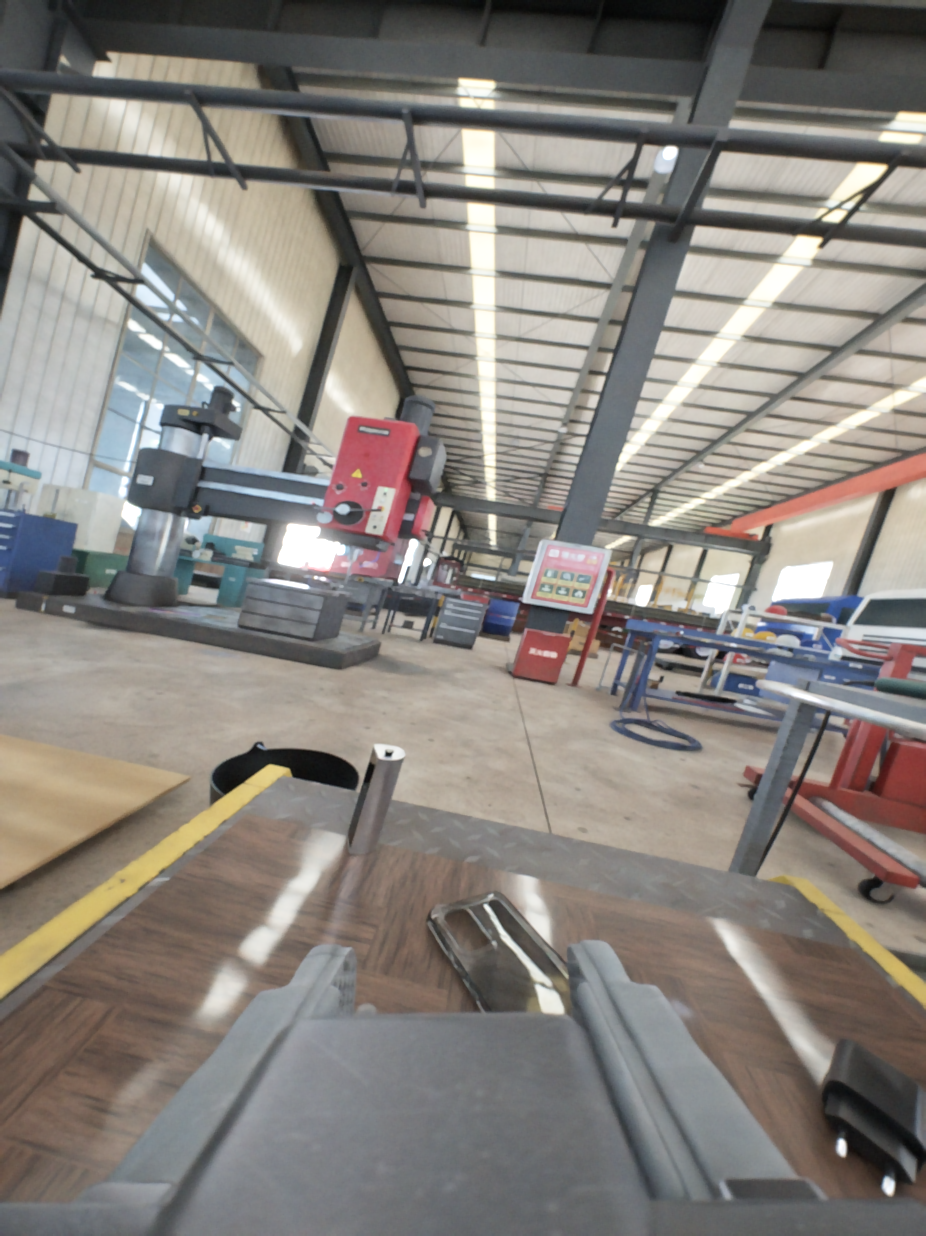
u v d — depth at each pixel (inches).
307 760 45.90
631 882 17.94
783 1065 11.06
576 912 15.47
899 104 184.02
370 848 16.74
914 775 67.23
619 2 185.33
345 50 198.96
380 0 193.76
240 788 19.95
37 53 197.86
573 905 15.82
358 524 121.84
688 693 147.87
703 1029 11.69
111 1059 8.69
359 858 16.37
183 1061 8.87
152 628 124.70
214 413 139.03
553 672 158.74
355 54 199.81
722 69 157.13
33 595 127.62
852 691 26.61
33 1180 6.91
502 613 322.16
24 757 42.20
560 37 191.76
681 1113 2.38
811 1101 10.28
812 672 134.76
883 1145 9.00
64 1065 8.46
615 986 3.57
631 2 184.71
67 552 154.43
